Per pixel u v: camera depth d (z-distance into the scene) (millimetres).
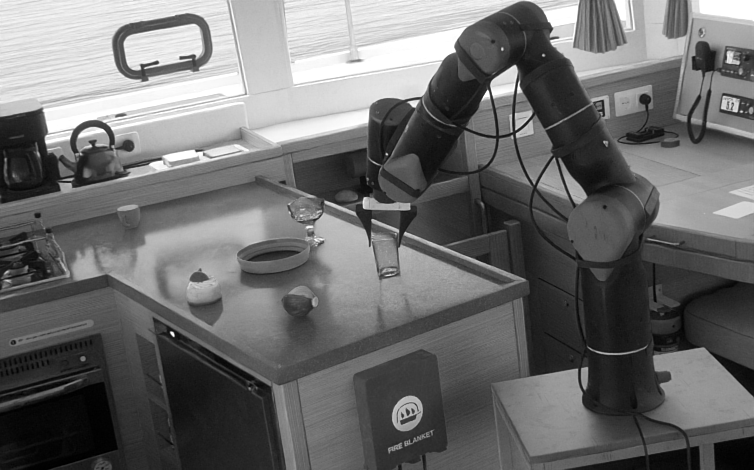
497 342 2879
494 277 2961
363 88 4550
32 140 3863
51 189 3905
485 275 2983
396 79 4567
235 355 2728
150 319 3151
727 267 3461
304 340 2742
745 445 3781
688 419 2467
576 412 2553
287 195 3852
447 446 2857
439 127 2605
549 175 4223
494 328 2868
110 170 3995
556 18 5992
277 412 2652
